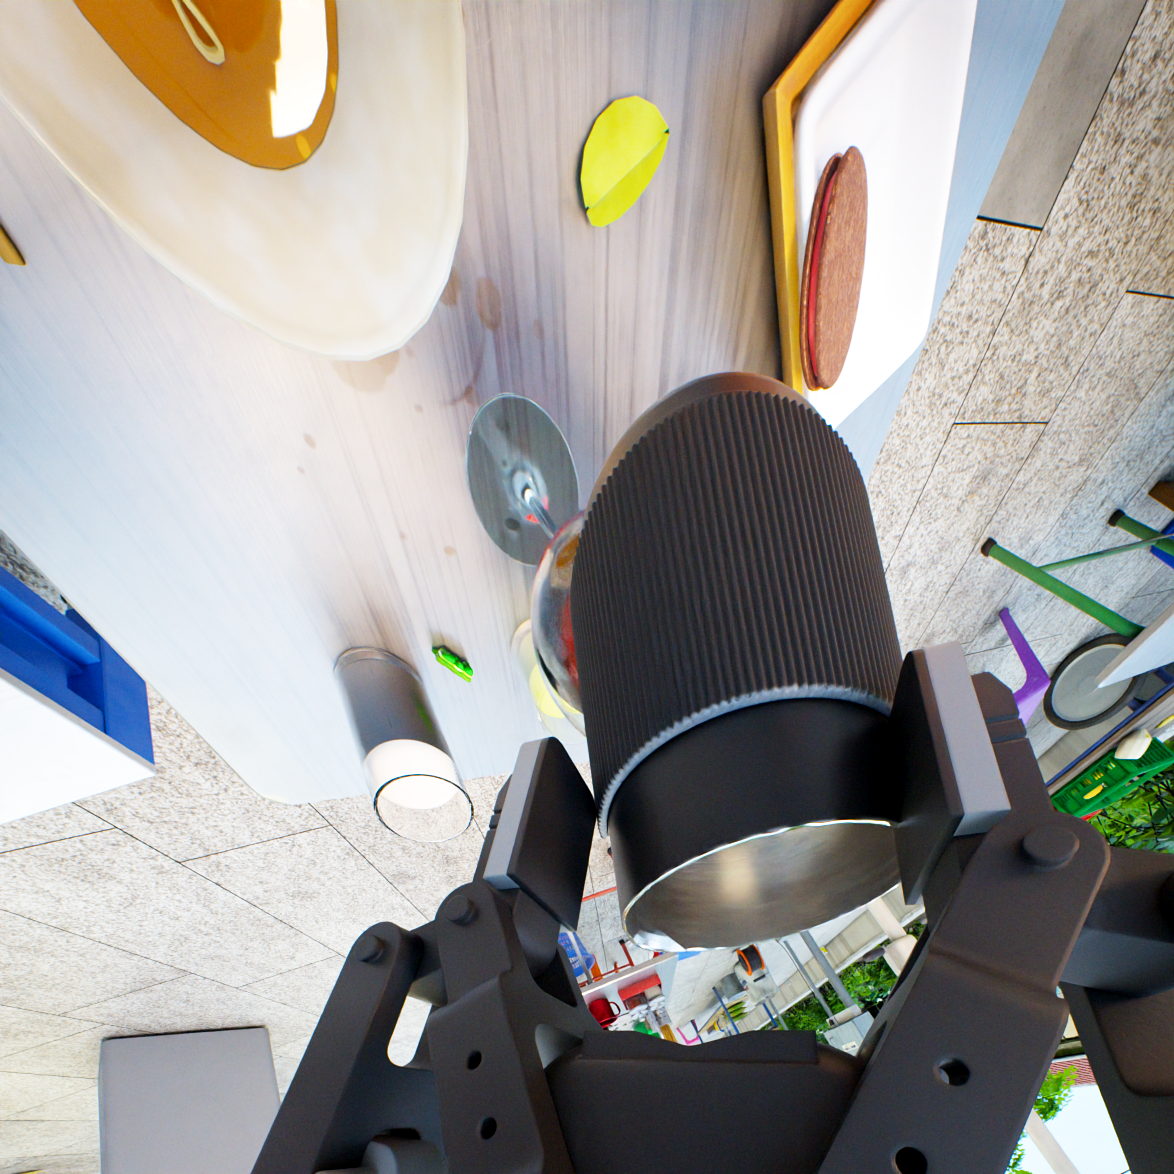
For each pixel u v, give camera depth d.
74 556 0.214
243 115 0.145
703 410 0.074
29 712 0.359
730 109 0.190
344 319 0.166
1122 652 0.883
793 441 0.074
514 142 0.176
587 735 0.098
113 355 0.177
